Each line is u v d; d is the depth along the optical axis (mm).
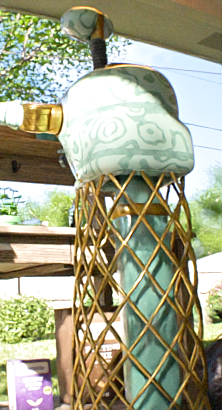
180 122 1280
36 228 1562
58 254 1621
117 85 1254
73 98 1332
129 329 1193
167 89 1288
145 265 1176
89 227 1272
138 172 1231
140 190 1274
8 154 2178
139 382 1157
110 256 1712
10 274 1946
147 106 1244
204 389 1170
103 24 1554
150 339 1181
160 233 1251
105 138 1213
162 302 1159
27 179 2195
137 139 1218
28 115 1408
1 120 1453
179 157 1245
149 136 1228
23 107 1413
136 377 1162
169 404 1158
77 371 1379
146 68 1292
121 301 1230
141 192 1274
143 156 1213
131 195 1266
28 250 1575
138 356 1170
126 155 1203
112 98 1250
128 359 1186
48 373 1703
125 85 1251
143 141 1221
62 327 1842
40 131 1427
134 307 1145
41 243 1601
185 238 1232
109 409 1418
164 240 1251
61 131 1440
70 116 1337
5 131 2195
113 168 1211
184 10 2870
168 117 1261
